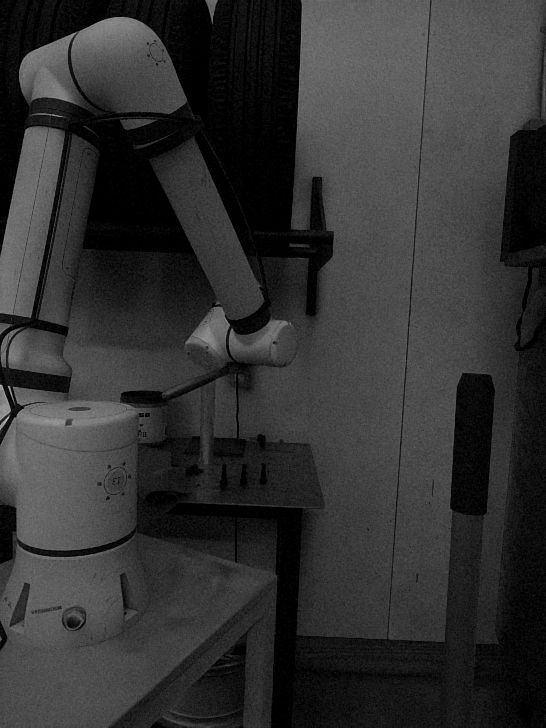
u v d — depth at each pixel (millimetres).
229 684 1422
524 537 1395
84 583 679
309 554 1897
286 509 1283
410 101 1744
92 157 868
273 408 1847
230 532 1892
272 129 1140
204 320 1210
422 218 1780
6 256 818
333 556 1897
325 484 1872
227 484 1361
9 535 1790
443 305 1808
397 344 1822
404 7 1716
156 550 941
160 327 1823
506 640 1461
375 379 1834
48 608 665
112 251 1799
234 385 1786
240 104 1118
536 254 1353
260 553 1898
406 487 1871
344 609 1916
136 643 679
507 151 1757
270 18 1129
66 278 847
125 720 564
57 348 849
